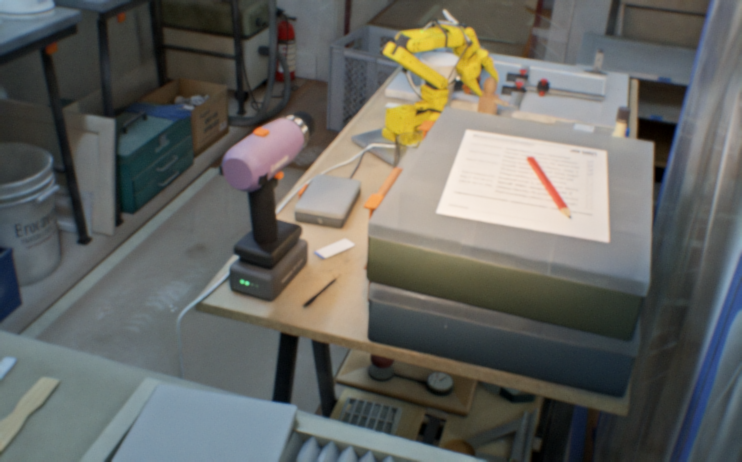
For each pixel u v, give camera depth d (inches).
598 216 39.90
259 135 40.35
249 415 34.82
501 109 69.26
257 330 91.60
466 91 71.17
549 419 58.98
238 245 43.18
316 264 47.32
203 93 136.96
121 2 97.00
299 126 43.08
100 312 92.78
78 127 103.49
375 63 132.45
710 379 34.47
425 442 63.72
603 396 38.66
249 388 83.10
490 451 62.60
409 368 69.60
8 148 97.85
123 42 143.50
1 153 97.90
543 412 78.73
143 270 100.80
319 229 50.88
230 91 156.41
